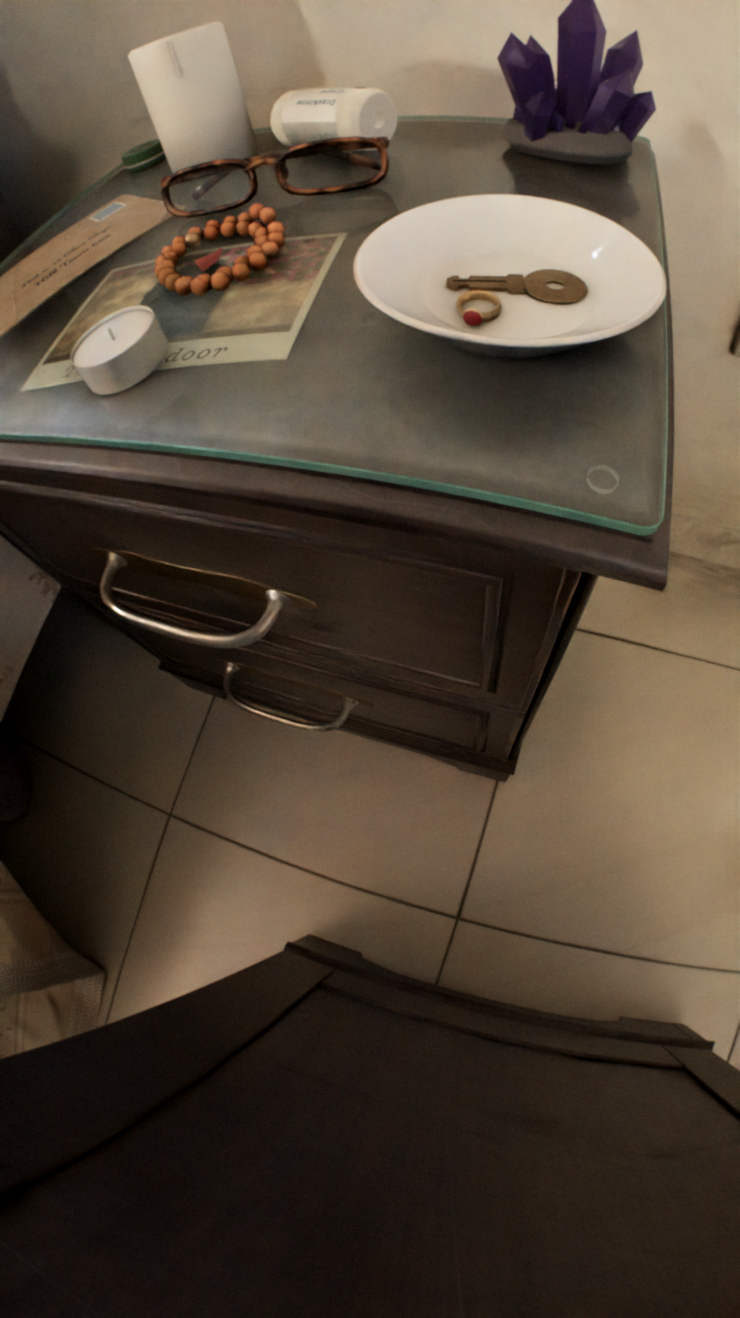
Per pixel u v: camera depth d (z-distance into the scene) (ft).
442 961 1.921
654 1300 0.258
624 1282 0.305
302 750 2.318
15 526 1.154
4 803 2.175
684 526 2.304
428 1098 0.858
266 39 0.886
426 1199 0.500
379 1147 0.630
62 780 2.365
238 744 2.356
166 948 2.013
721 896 1.865
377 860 2.104
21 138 1.170
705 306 1.351
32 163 1.288
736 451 1.829
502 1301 0.286
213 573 1.020
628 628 2.372
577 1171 0.614
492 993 1.842
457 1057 1.126
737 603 2.355
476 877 2.037
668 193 1.070
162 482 0.611
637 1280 0.305
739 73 0.671
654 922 1.870
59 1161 0.333
